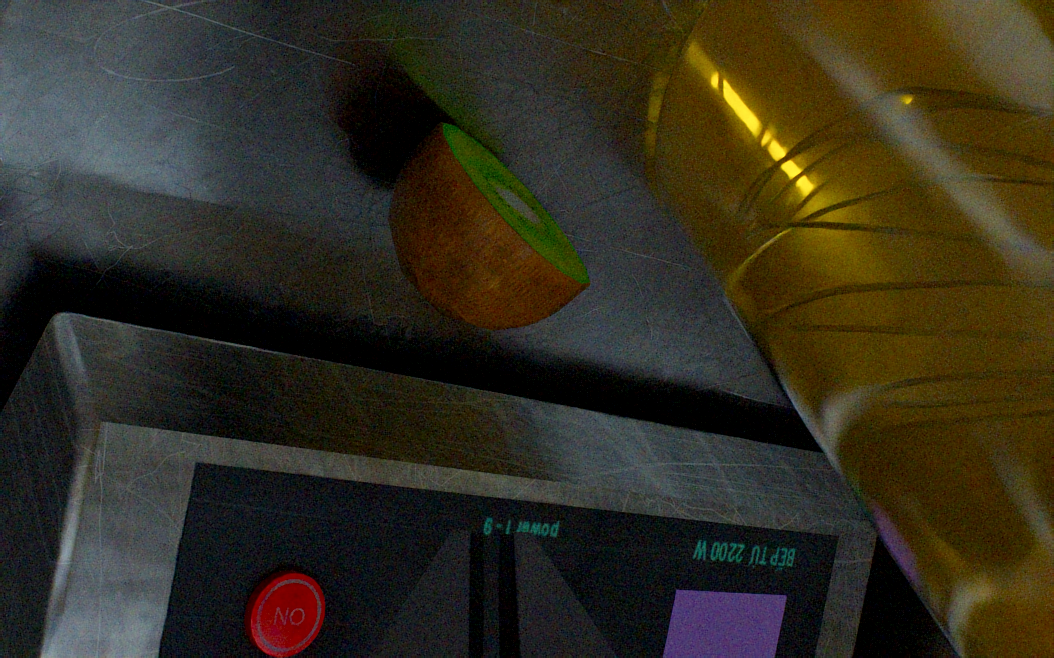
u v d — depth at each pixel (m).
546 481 0.386
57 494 0.295
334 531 0.338
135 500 0.301
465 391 0.399
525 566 0.182
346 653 0.345
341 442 0.341
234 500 0.318
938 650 0.512
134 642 0.305
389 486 0.348
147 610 0.306
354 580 0.344
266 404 0.335
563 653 0.160
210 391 0.325
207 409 0.319
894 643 0.527
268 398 0.337
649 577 0.421
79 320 0.316
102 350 0.312
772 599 0.465
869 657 0.534
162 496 0.305
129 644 0.304
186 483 0.309
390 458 0.348
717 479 0.453
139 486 0.301
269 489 0.324
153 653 0.308
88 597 0.296
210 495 0.313
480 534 0.192
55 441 0.300
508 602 0.176
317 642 0.338
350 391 0.362
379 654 0.158
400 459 0.351
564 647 0.161
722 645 0.449
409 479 0.353
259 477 0.321
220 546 0.316
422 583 0.176
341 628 0.343
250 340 0.369
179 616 0.311
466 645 0.161
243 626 0.323
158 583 0.307
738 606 0.453
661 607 0.426
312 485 0.332
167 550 0.308
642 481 0.420
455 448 0.371
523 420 0.406
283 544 0.328
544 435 0.406
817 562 0.482
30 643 0.293
